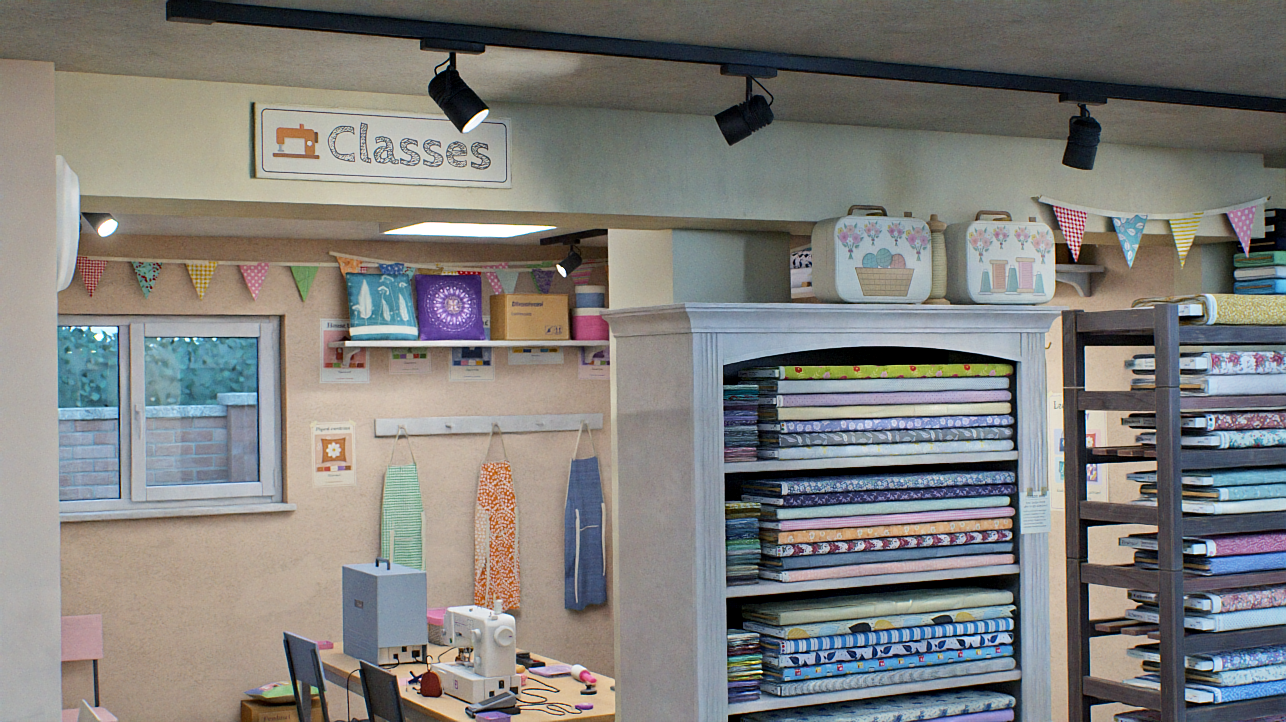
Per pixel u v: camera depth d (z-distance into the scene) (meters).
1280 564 3.119
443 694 6.043
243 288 7.870
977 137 4.817
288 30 3.265
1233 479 3.069
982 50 3.569
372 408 8.152
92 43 3.362
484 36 3.249
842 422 4.473
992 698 4.706
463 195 4.082
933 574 4.596
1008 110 4.392
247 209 4.025
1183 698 2.978
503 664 5.879
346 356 8.035
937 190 4.748
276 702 7.635
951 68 3.775
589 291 8.468
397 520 8.159
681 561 4.280
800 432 4.422
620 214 4.281
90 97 3.679
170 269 7.715
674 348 4.303
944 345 4.585
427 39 3.195
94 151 3.682
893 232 4.520
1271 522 3.094
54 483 3.536
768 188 4.487
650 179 4.321
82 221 7.001
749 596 4.754
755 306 4.254
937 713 4.602
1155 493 3.179
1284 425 3.131
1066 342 3.200
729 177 4.431
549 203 4.188
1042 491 4.737
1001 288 4.689
